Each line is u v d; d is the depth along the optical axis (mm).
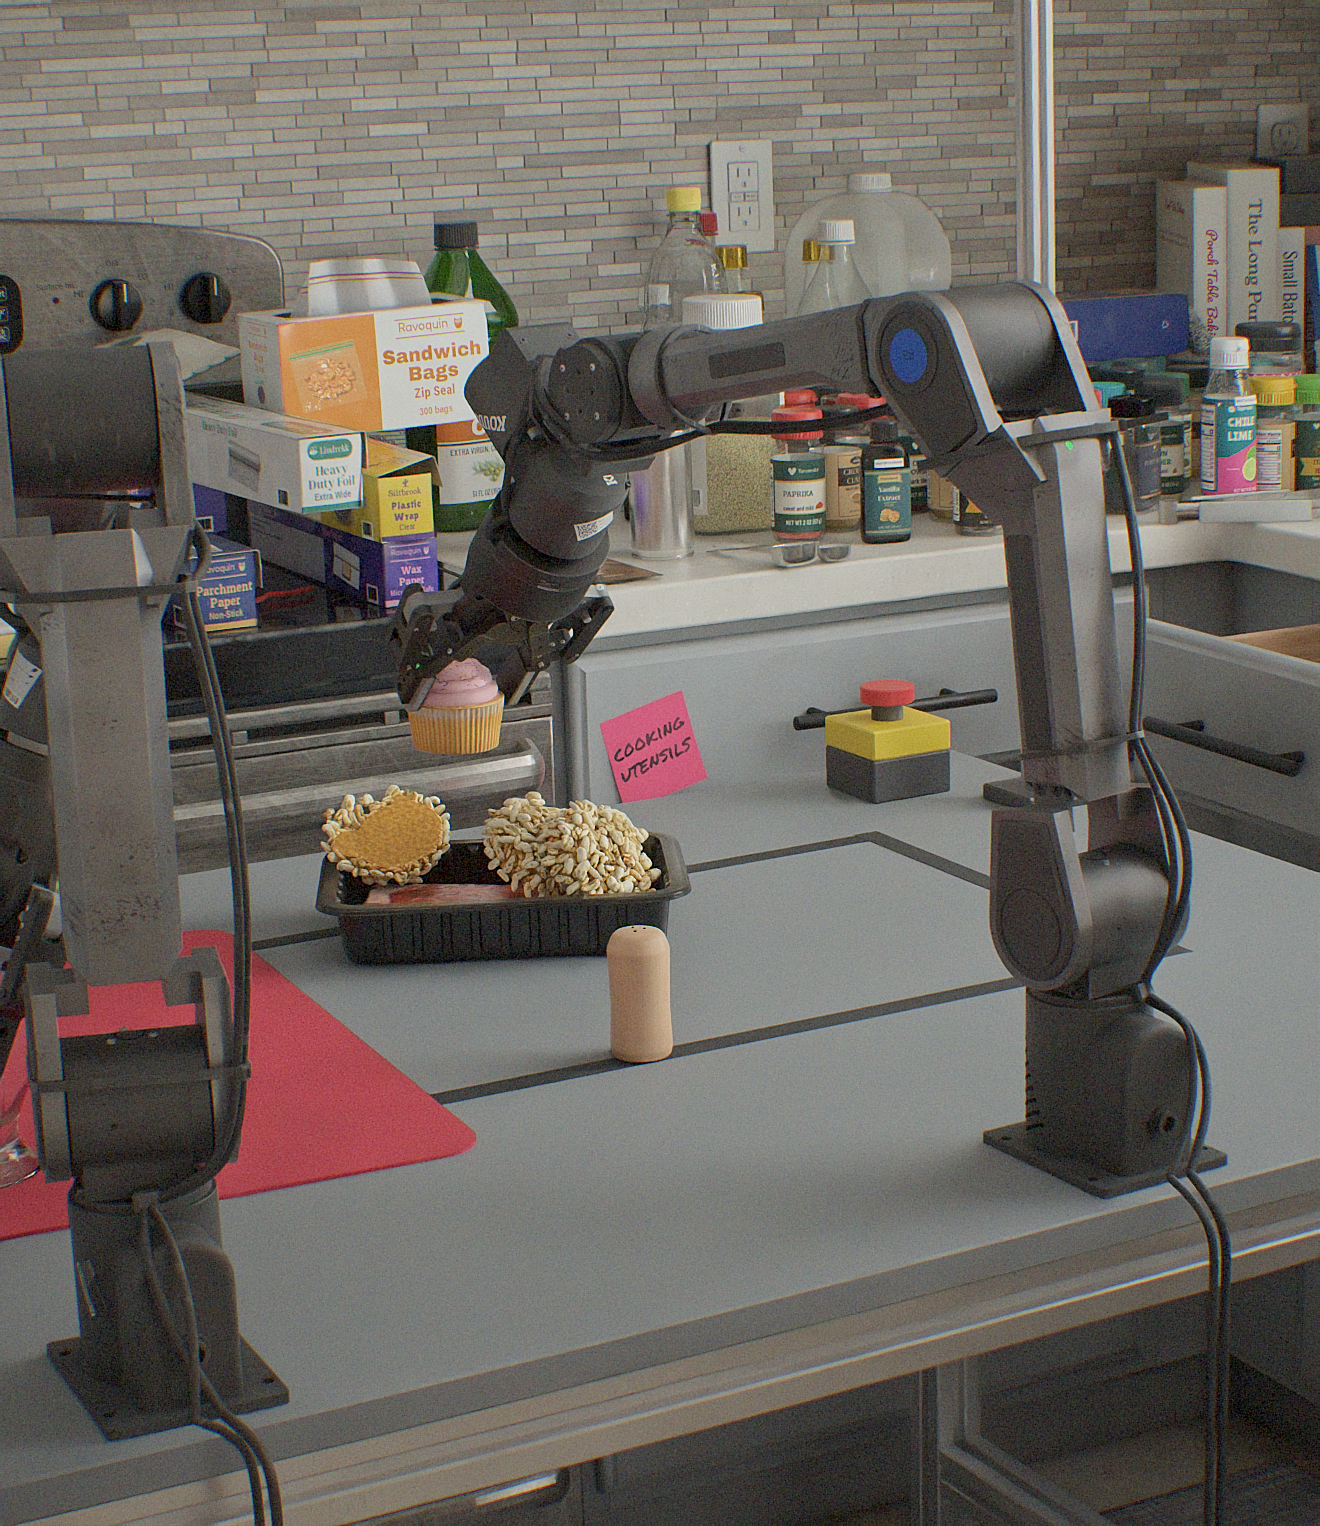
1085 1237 1454
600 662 2427
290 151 2874
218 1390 1268
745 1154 1548
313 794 2236
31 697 1498
